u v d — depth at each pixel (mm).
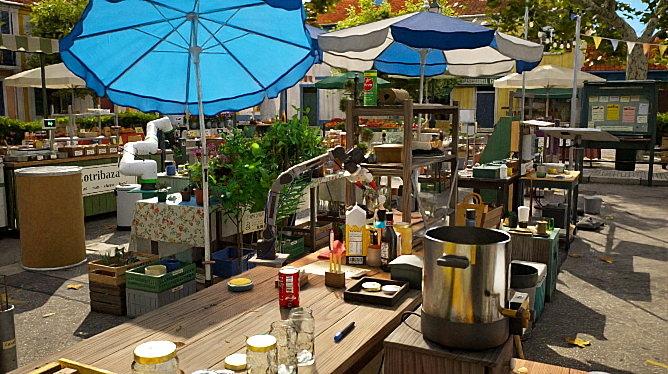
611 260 5744
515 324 1485
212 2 3927
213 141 10274
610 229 7204
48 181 5311
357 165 2826
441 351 1417
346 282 2152
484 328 1394
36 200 5311
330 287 2092
